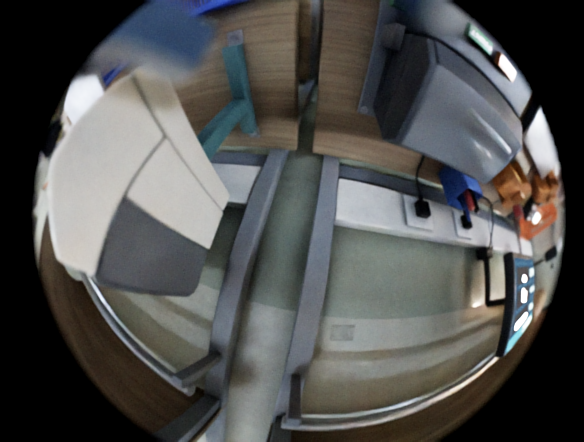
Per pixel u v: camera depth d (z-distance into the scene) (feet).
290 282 0.986
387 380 0.620
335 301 0.929
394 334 0.796
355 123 0.910
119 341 0.417
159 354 0.631
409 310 0.865
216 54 0.532
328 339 0.816
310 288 0.813
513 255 0.342
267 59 0.595
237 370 0.689
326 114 0.899
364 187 1.130
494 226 0.981
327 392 0.621
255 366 0.717
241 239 0.931
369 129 0.921
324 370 0.711
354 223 1.018
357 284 0.975
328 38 0.443
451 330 0.719
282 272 1.014
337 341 0.807
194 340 0.758
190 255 1.041
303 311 0.757
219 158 1.336
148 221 0.538
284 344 0.802
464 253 1.026
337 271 1.017
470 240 0.924
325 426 0.220
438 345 0.683
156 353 0.627
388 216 1.025
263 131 1.112
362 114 0.835
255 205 1.035
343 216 1.022
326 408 0.543
